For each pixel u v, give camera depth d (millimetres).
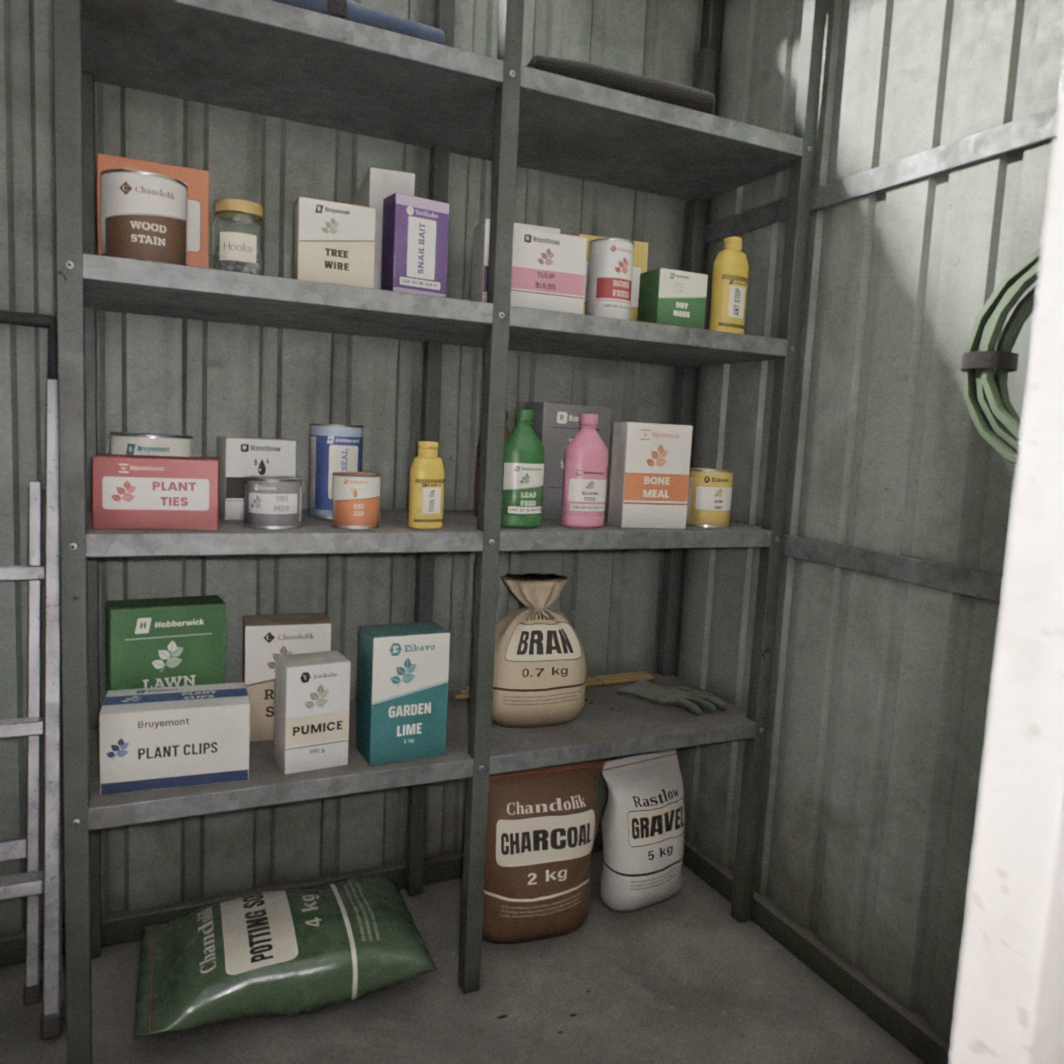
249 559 1552
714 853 1837
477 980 1439
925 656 1341
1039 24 1169
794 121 1540
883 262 1415
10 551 1387
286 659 1306
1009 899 222
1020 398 1195
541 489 1425
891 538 1401
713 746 1839
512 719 1524
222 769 1241
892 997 1402
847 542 1502
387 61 1215
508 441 1396
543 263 1370
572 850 1583
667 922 1678
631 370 1863
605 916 1688
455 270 1653
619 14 1736
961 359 1281
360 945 1388
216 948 1360
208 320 1449
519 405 1758
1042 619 214
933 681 1328
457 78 1261
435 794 1773
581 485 1451
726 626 1797
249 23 1120
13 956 1446
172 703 1227
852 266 1477
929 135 1332
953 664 1306
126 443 1272
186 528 1184
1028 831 217
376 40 1181
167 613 1323
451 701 1673
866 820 1453
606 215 1779
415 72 1247
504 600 1787
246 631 1385
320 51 1193
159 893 1556
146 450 1274
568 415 1575
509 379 1730
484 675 1374
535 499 1414
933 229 1337
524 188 1694
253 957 1336
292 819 1647
